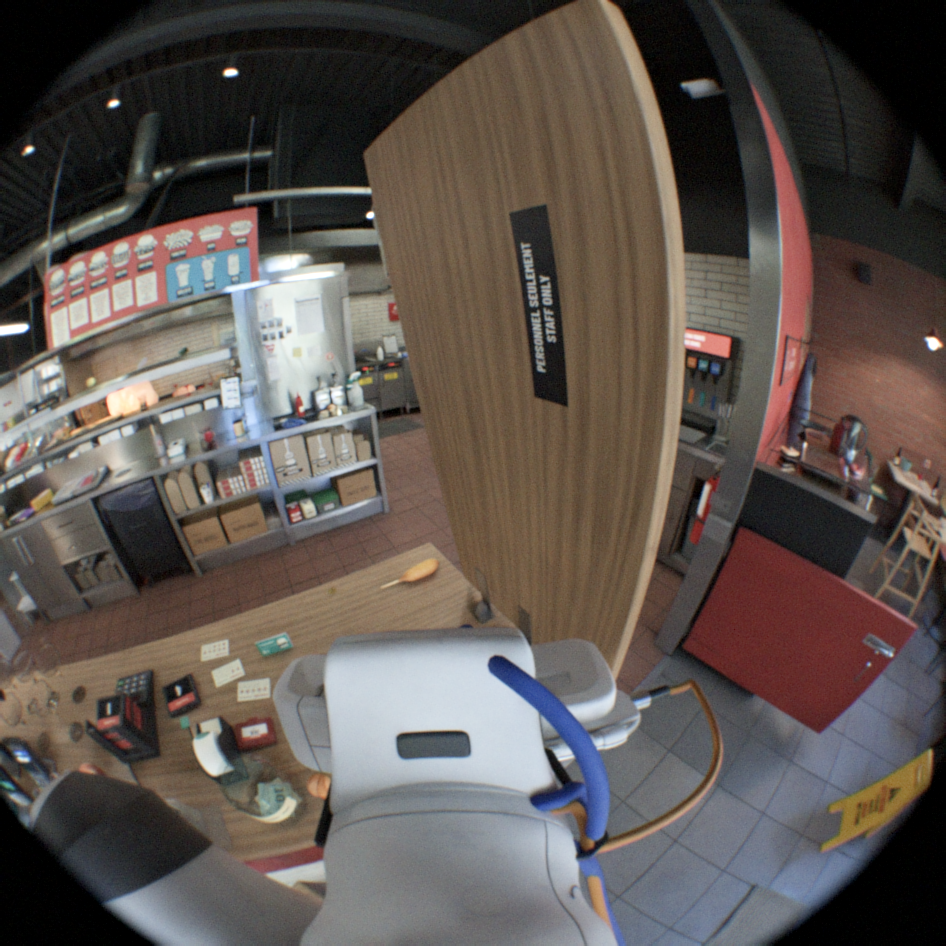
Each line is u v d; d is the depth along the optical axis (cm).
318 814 38.1
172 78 66.2
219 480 210.0
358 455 266.4
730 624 123.2
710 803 74.3
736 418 105.6
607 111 15.2
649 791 90.2
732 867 39.0
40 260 105.5
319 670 18.5
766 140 49.4
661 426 26.7
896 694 55.6
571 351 31.5
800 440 125.6
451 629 10.5
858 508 70.4
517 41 14.5
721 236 164.4
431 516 290.9
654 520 31.8
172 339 361.4
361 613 85.8
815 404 265.1
